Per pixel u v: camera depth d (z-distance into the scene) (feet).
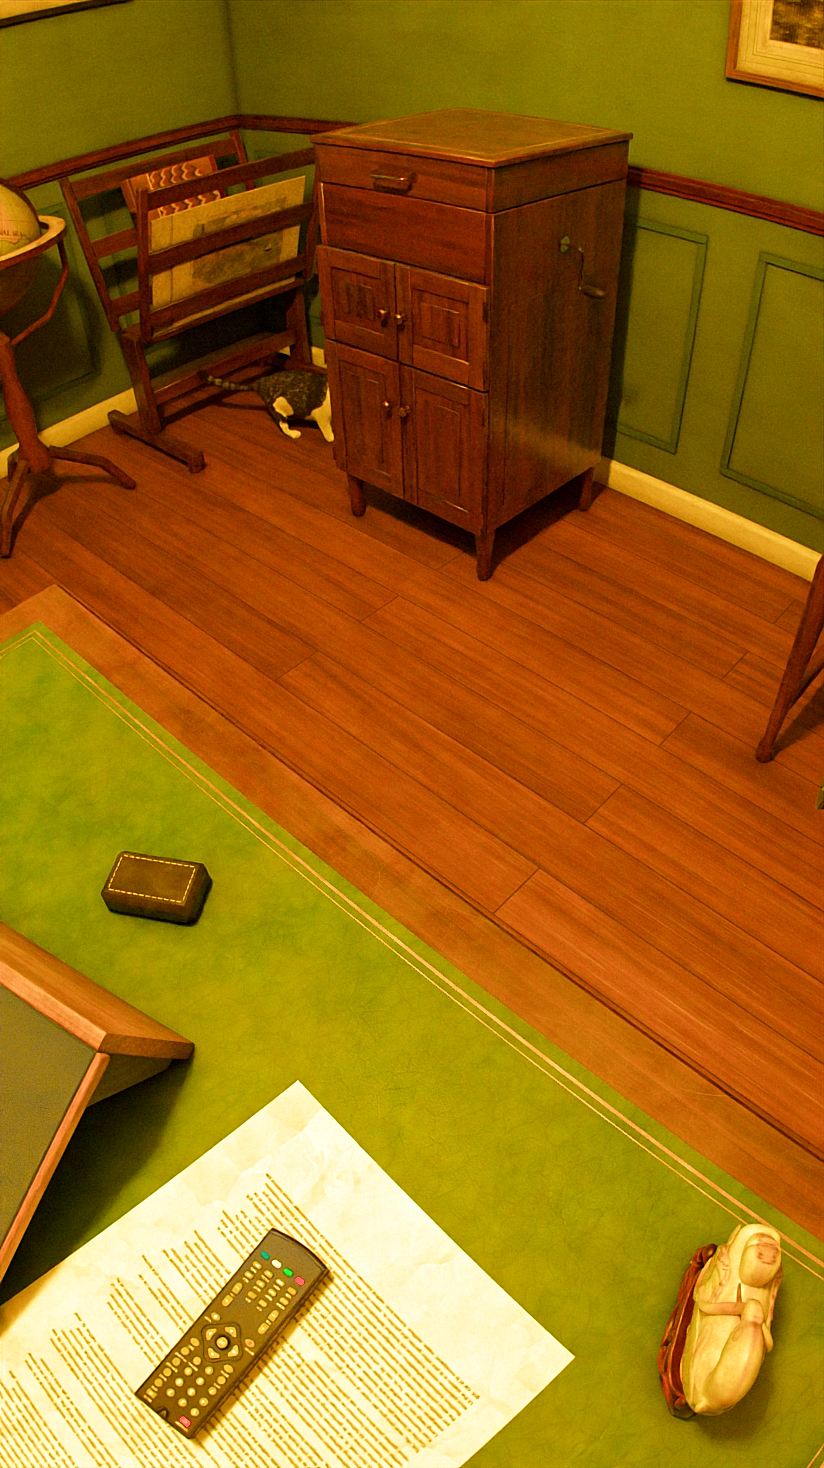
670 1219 1.932
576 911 5.369
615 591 7.423
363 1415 1.659
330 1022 2.340
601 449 8.391
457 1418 1.648
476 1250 1.915
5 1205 1.766
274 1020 2.348
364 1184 2.036
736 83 5.277
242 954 2.489
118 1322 1.801
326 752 6.325
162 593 7.652
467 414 6.401
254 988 2.415
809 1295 1.766
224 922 2.562
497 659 6.903
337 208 6.057
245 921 2.563
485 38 6.352
